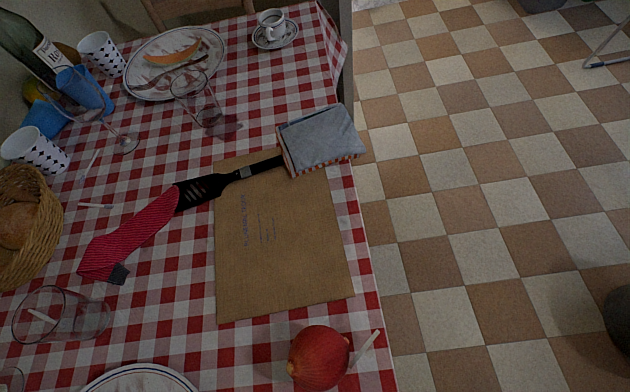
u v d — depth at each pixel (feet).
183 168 1.955
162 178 1.942
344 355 1.138
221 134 2.043
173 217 1.792
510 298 3.533
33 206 1.833
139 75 2.404
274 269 1.540
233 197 1.778
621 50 4.953
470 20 5.820
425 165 4.510
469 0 6.097
